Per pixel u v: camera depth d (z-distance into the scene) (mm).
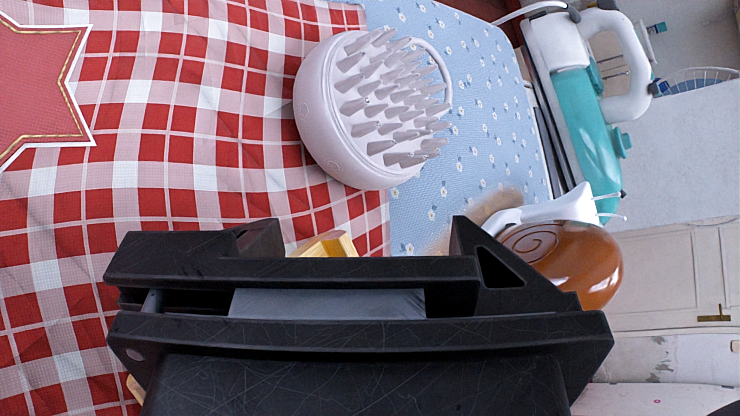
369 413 70
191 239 100
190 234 102
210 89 188
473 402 70
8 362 115
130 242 100
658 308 2311
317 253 204
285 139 215
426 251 282
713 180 506
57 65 136
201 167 182
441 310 94
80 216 142
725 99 476
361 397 72
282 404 72
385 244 254
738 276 1927
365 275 90
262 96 208
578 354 77
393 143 193
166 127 172
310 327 80
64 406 125
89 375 134
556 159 506
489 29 407
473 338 76
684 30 1911
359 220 242
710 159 505
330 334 79
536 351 75
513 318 79
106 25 153
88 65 148
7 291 118
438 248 291
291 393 73
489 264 132
